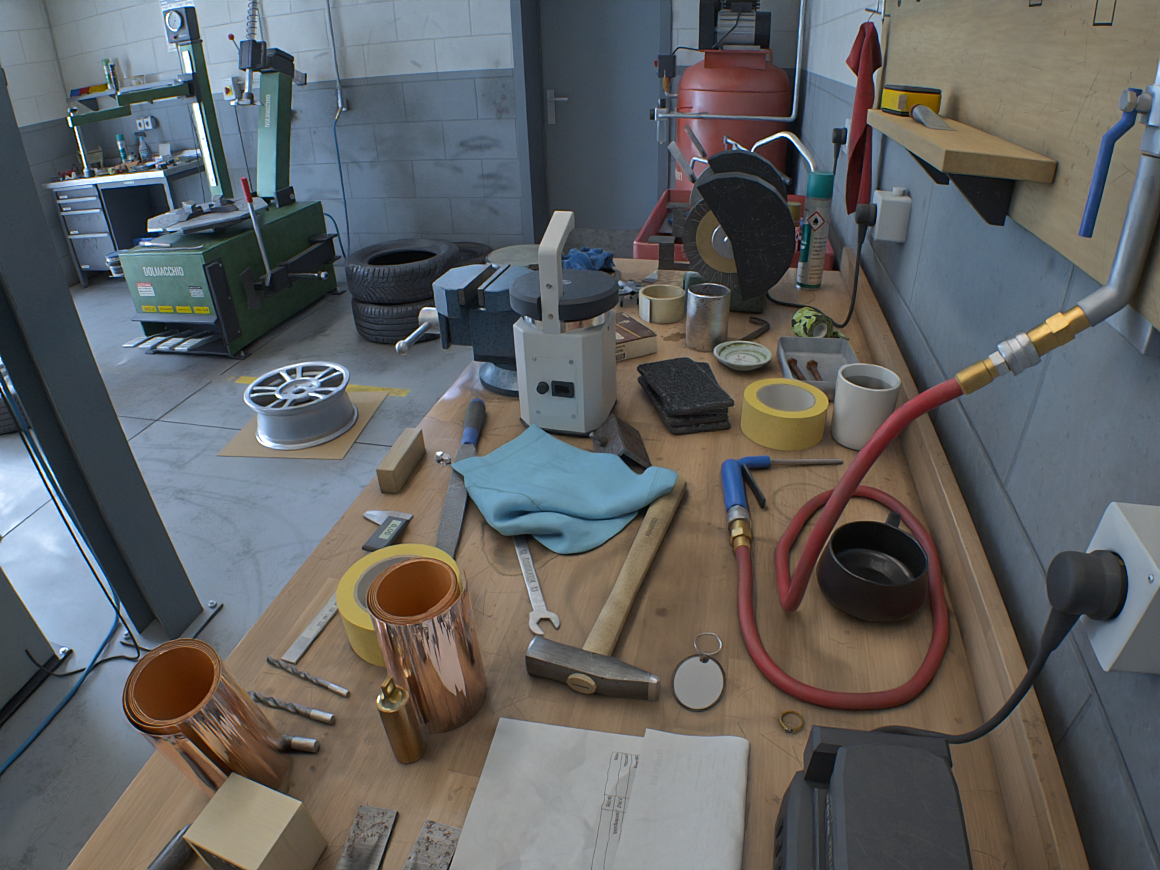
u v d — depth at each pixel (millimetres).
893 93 781
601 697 552
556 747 509
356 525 756
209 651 420
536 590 658
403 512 776
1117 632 324
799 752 499
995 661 504
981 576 574
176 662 430
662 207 2151
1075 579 330
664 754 501
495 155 4121
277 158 3818
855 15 1656
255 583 1942
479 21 3705
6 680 1495
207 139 3761
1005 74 604
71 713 1507
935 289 896
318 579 679
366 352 3397
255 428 2743
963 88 738
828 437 898
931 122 670
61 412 1326
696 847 428
